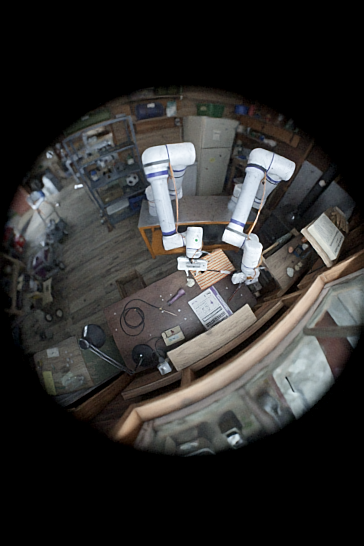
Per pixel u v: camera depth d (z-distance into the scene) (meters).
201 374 0.496
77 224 2.295
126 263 1.878
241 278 0.797
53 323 1.453
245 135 1.452
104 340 0.507
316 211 1.342
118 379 0.693
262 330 0.584
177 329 0.823
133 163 1.551
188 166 1.675
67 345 0.610
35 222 2.566
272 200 2.139
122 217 2.115
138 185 1.846
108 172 1.357
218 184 2.243
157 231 1.913
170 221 0.775
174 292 0.937
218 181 2.169
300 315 0.347
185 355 0.485
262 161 0.516
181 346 0.501
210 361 0.470
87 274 1.809
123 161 1.544
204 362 0.469
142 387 0.418
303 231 0.434
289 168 0.473
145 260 1.893
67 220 2.394
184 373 0.407
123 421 0.186
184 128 1.397
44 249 1.438
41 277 1.577
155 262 1.878
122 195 1.789
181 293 0.889
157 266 1.853
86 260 1.913
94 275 1.802
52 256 1.763
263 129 1.254
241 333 0.516
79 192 2.910
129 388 0.439
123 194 1.784
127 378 0.793
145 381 0.476
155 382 0.431
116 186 1.669
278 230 1.408
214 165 1.788
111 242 2.043
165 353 0.765
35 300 1.212
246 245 0.646
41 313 1.499
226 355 0.568
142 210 1.311
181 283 0.963
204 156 1.562
